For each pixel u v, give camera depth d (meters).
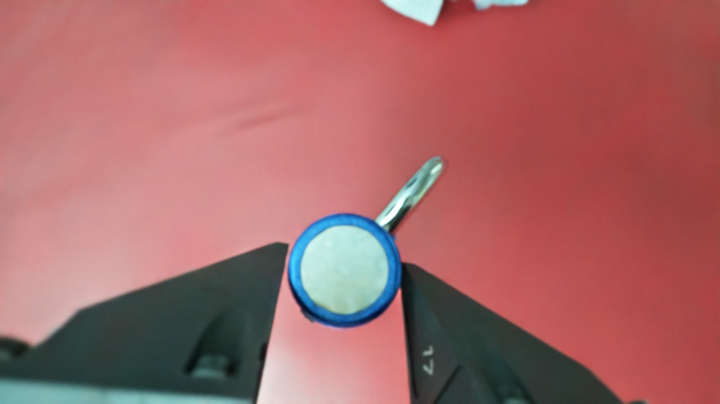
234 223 0.233
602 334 0.218
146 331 0.060
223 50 0.261
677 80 0.255
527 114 0.250
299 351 0.216
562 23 0.266
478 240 0.230
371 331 0.218
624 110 0.250
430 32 0.264
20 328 0.219
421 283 0.104
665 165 0.241
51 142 0.245
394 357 0.215
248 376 0.055
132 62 0.259
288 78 0.256
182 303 0.069
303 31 0.265
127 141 0.246
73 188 0.238
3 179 0.240
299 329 0.218
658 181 0.239
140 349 0.055
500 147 0.244
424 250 0.229
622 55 0.260
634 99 0.252
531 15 0.267
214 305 0.071
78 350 0.053
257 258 0.096
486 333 0.084
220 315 0.069
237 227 0.232
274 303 0.077
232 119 0.249
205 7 0.269
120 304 0.065
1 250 0.229
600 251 0.229
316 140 0.246
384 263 0.091
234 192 0.237
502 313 0.220
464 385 0.069
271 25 0.266
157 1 0.270
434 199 0.236
